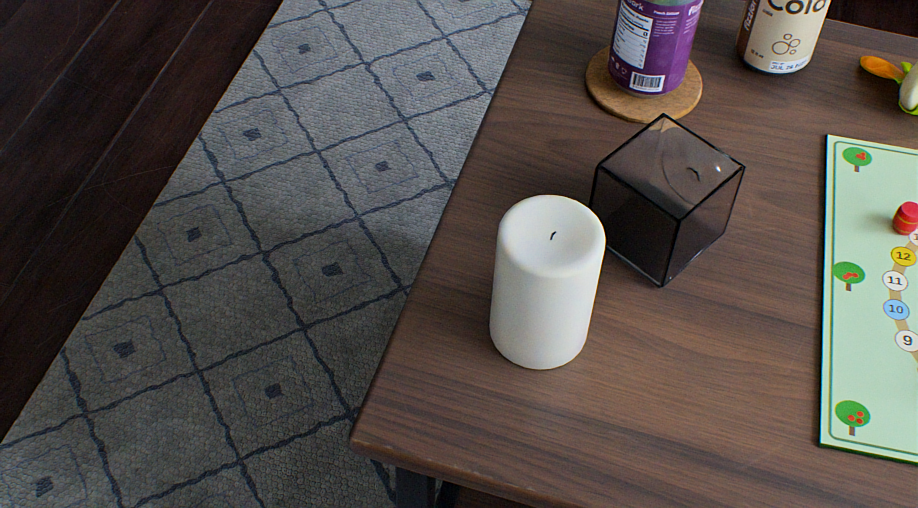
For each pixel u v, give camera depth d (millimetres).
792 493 771
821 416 805
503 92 1002
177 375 1317
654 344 842
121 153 1535
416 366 824
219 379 1316
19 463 1242
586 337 844
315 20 1706
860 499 770
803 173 954
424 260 886
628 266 887
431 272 877
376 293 1398
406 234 1457
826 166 955
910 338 849
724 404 813
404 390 811
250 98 1600
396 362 825
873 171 953
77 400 1292
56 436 1263
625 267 886
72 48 1659
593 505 762
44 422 1274
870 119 996
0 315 1367
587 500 763
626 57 961
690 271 886
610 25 1062
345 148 1547
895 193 938
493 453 782
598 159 956
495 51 1677
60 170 1513
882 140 981
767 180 947
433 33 1697
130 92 1607
